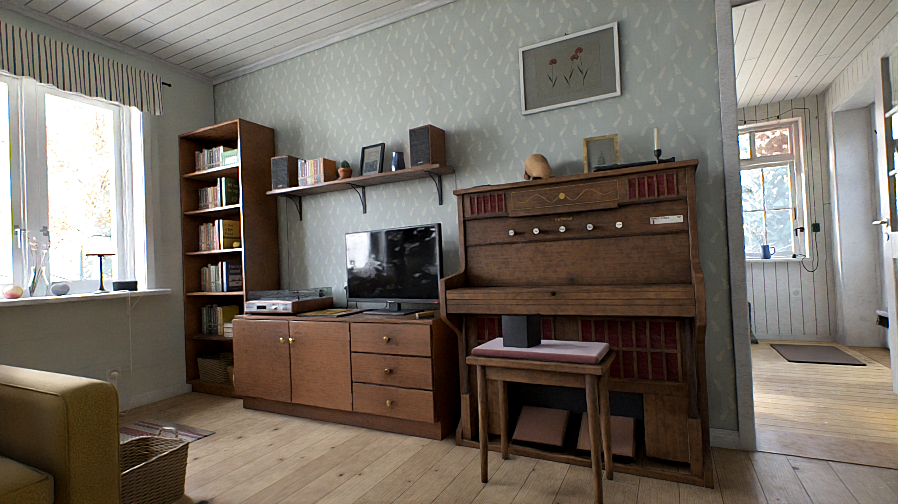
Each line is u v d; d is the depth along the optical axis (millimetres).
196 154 3278
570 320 1913
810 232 4057
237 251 3019
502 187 2065
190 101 3334
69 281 2734
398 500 1599
